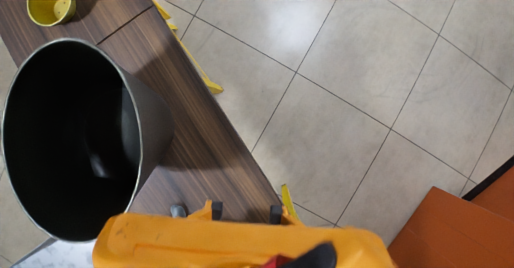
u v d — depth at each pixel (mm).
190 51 1716
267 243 222
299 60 1728
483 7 1716
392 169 1781
